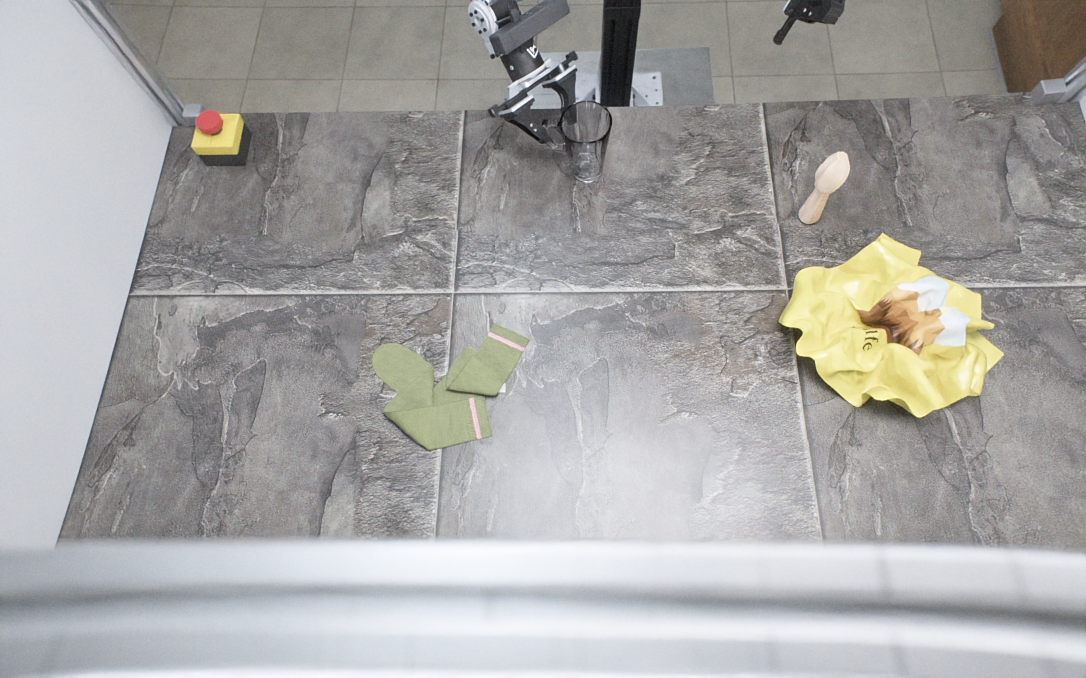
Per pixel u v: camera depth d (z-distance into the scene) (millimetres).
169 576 182
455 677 170
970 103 1218
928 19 2243
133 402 1071
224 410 1060
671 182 1184
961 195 1149
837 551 177
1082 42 1750
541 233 1157
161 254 1171
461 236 1161
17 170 934
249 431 1045
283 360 1087
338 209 1192
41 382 965
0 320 903
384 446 1027
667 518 970
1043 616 176
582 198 1180
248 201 1205
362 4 2380
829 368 992
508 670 170
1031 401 1013
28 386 944
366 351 1087
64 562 184
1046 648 168
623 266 1126
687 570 177
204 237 1181
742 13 2291
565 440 1018
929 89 2139
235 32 2354
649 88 1581
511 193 1190
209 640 175
